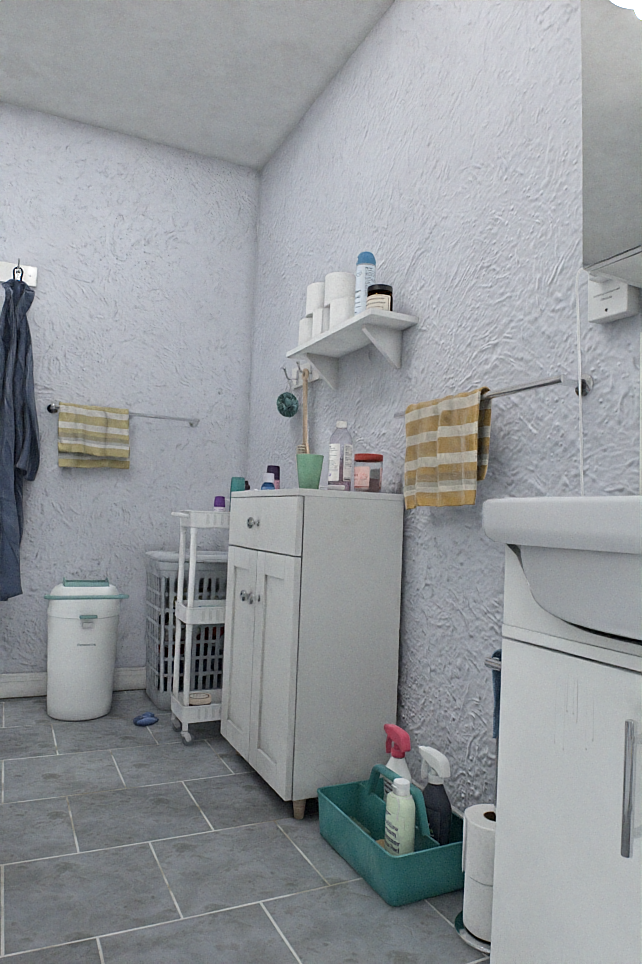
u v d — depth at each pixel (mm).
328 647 1605
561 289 1280
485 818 1158
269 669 1697
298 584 1577
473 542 1477
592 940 706
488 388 1361
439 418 1458
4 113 2526
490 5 1528
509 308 1415
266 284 2828
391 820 1287
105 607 2290
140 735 2126
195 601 2235
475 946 1100
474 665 1447
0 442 2351
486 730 1396
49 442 2565
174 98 2481
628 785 635
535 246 1352
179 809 1604
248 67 2289
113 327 2688
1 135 2520
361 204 2071
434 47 1739
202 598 2455
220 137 2739
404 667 1695
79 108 2559
